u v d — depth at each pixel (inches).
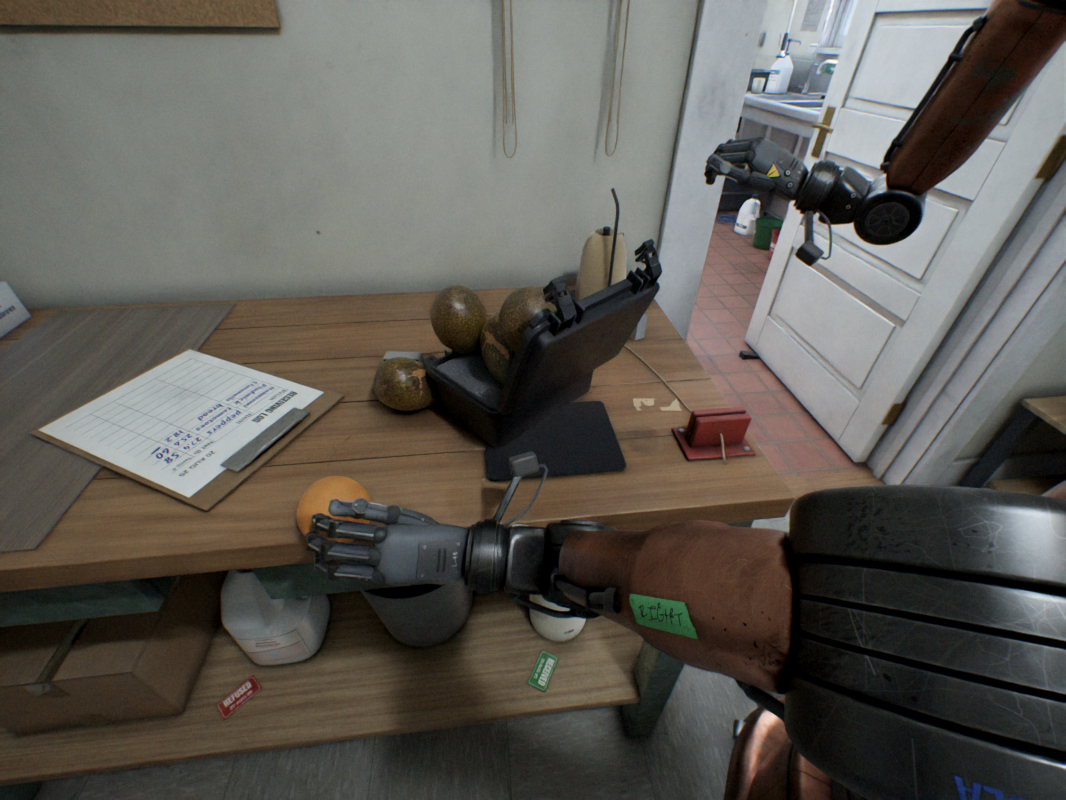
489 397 22.27
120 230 33.78
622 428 25.15
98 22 26.61
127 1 26.22
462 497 21.37
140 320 33.78
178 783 40.18
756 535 7.70
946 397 57.20
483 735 43.06
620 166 34.99
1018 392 55.69
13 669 31.93
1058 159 44.39
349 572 15.61
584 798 39.58
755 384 85.95
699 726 43.72
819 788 24.63
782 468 69.52
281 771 40.88
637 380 28.57
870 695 5.23
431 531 16.12
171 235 34.37
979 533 5.03
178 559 19.22
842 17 130.76
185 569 19.67
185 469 22.28
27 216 32.56
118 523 20.13
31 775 33.60
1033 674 4.53
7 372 28.64
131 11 26.48
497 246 37.66
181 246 34.92
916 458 61.80
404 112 31.34
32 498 21.05
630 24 29.82
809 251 22.85
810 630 6.11
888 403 63.28
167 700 35.14
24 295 35.79
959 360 54.89
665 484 22.06
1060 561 4.75
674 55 31.10
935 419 58.80
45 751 34.70
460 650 40.52
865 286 65.75
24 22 26.26
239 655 40.08
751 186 23.96
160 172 31.85
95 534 19.69
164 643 35.20
